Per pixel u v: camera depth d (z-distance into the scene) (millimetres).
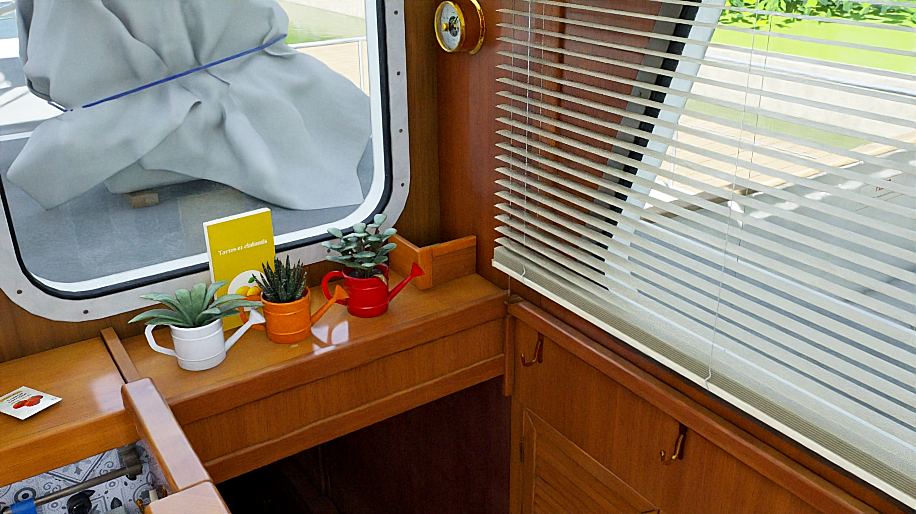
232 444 1287
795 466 1043
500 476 1731
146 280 1380
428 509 2093
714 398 1146
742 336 1025
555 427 1510
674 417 1195
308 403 1344
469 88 1485
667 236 1101
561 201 1337
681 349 1116
